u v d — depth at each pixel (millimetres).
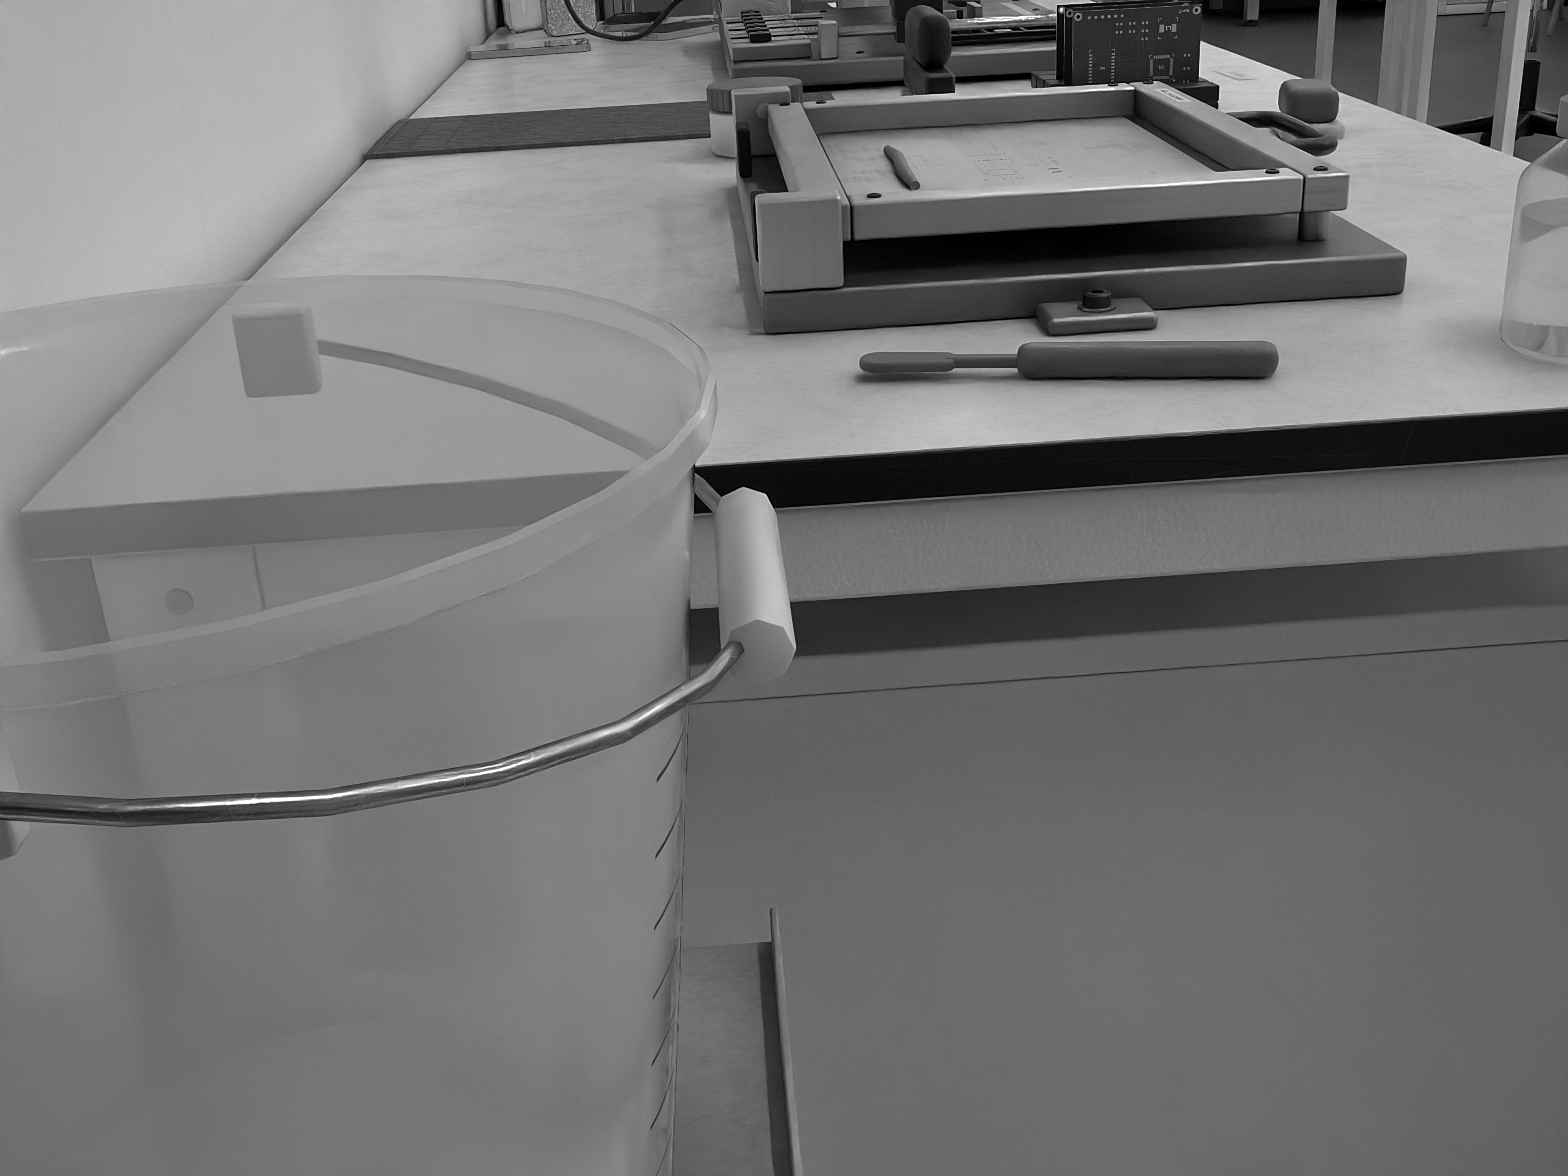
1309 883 775
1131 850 762
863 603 759
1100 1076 814
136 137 778
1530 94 4823
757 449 626
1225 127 906
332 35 1221
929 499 625
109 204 736
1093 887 769
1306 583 754
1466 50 7181
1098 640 717
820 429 644
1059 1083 814
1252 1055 814
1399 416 624
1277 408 639
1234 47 7650
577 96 1565
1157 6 1311
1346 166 1070
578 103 1520
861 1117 816
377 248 990
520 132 1353
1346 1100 829
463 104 1555
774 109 1051
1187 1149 836
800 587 640
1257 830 762
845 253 826
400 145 1323
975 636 722
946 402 666
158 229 801
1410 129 1183
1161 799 752
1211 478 627
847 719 727
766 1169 488
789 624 362
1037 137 1011
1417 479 636
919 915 770
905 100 1059
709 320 800
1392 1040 816
